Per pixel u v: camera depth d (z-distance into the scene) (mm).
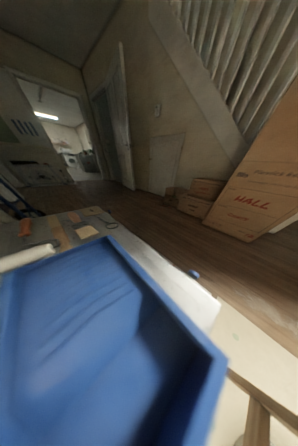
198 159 1259
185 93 1033
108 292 146
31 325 113
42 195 1713
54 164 2368
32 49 1503
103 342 112
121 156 2118
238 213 871
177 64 963
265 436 193
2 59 1425
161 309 153
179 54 923
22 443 72
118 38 1194
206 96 939
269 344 404
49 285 150
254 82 755
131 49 1161
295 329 449
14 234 278
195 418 72
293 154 543
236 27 698
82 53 1561
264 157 616
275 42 638
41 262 172
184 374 107
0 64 1436
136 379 103
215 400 78
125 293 146
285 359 374
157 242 882
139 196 1997
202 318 150
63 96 2731
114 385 99
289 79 665
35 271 167
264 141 586
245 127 891
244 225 886
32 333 108
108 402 92
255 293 569
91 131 2412
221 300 527
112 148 2901
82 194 1888
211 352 97
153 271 209
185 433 69
